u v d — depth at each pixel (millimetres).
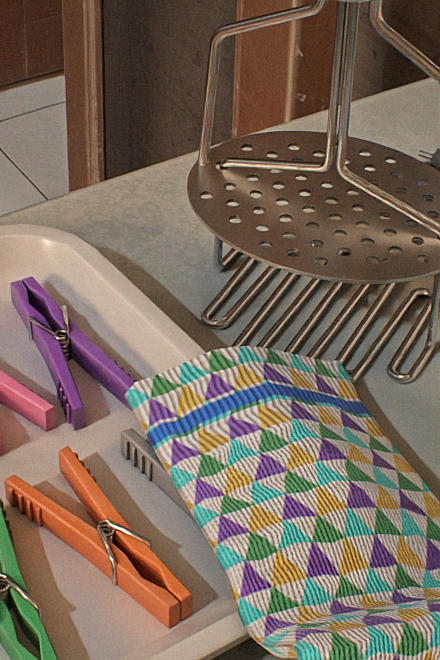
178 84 913
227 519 413
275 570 397
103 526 430
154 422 453
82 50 1086
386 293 535
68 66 1141
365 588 399
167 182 594
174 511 447
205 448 441
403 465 453
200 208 493
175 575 427
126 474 459
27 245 531
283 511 413
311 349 510
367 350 511
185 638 404
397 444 478
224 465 434
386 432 483
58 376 481
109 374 483
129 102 1034
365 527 413
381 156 522
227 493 423
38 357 502
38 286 516
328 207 496
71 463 448
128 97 1033
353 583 400
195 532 441
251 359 470
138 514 446
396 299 538
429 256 475
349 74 464
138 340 498
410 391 499
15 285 517
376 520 417
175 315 528
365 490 425
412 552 416
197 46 861
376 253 476
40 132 2114
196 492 426
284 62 701
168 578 413
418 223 490
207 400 455
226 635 390
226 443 441
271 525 409
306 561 400
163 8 909
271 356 476
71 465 448
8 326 514
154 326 492
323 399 468
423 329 525
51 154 2069
